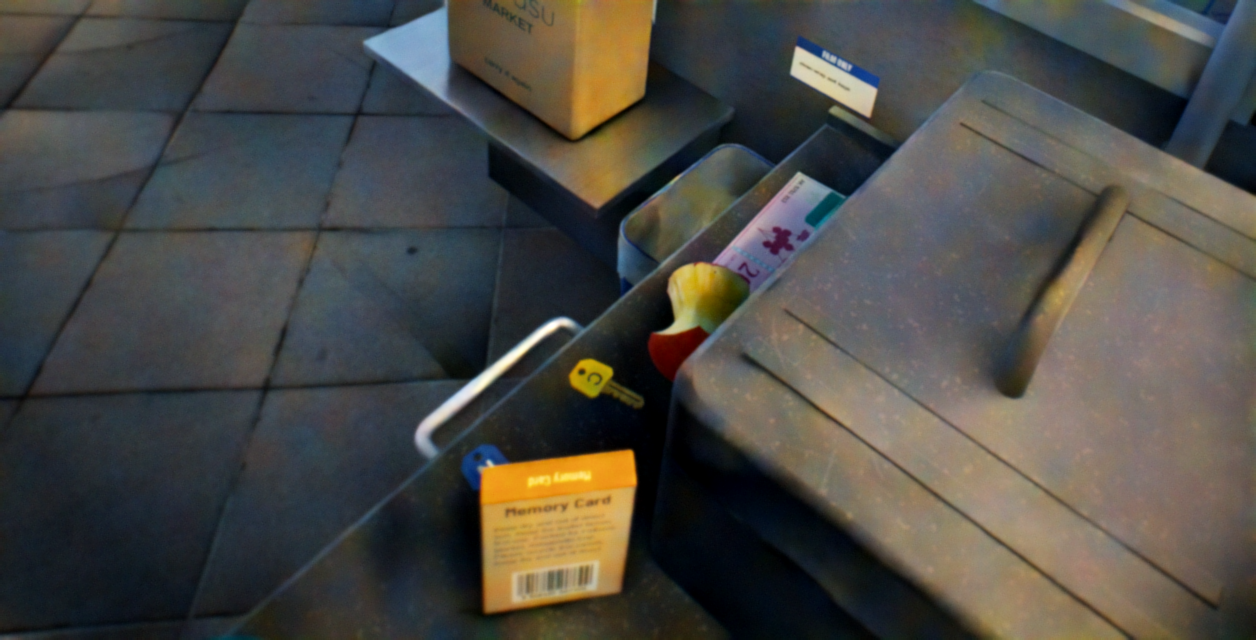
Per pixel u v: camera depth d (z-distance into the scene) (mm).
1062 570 383
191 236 1684
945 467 416
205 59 2093
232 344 1517
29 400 1393
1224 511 418
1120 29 946
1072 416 448
